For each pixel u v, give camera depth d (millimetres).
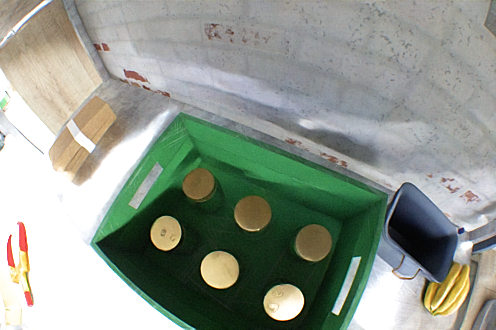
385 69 262
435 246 264
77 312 436
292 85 412
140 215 332
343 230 370
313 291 325
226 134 324
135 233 330
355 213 334
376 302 291
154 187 350
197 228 406
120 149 534
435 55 179
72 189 467
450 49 150
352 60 287
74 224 407
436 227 259
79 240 622
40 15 290
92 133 524
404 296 281
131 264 267
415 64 216
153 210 369
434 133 283
